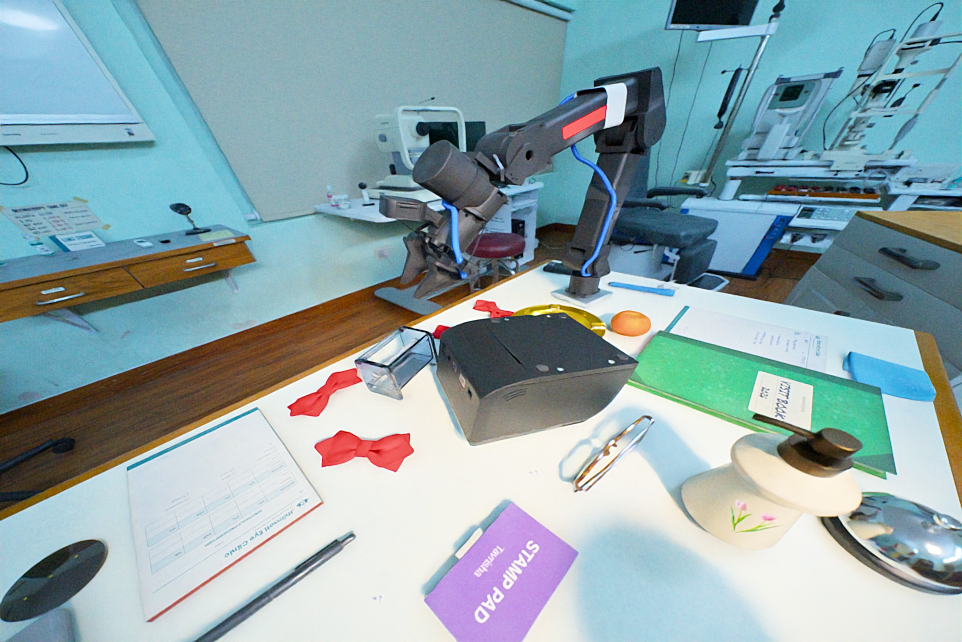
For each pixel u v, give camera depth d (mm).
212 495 329
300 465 363
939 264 810
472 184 351
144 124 1112
